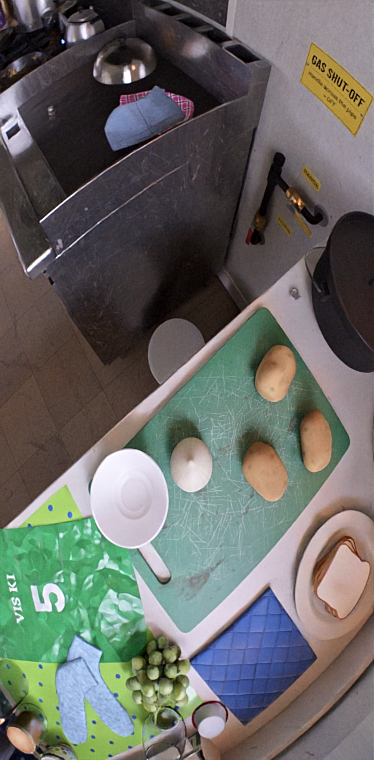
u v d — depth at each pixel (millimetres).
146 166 602
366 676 364
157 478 463
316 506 507
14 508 1346
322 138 570
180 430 521
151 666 395
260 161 825
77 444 1413
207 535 488
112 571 484
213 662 443
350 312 449
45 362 1487
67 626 461
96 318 959
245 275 1326
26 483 1372
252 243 1045
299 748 331
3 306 1548
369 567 442
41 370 1479
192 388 534
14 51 843
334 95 460
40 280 1575
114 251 766
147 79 709
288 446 516
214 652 447
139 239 803
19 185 631
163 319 1529
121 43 650
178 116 660
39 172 676
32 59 743
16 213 614
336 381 551
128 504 492
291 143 671
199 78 685
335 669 417
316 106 525
